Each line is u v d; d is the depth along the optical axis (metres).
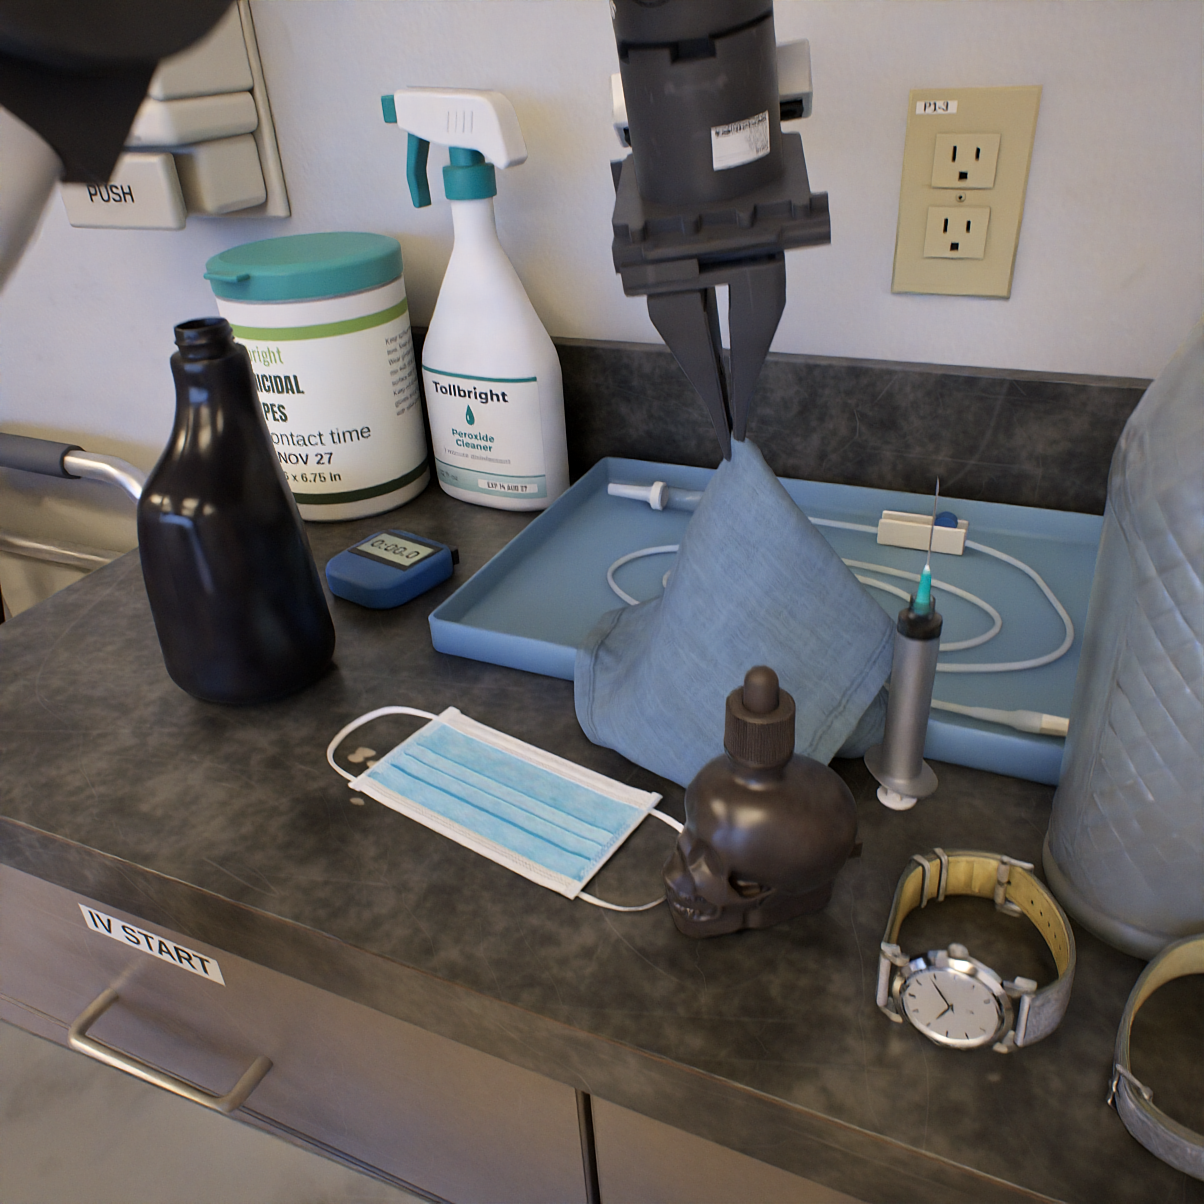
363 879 0.407
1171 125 0.521
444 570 0.617
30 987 0.558
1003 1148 0.298
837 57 0.570
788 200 0.357
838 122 0.586
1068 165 0.549
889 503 0.654
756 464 0.412
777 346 0.667
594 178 0.663
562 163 0.667
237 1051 0.482
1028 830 0.410
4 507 1.135
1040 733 0.459
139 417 0.966
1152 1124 0.284
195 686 0.499
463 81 0.668
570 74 0.637
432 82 0.677
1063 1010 0.321
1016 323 0.599
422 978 0.369
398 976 0.375
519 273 0.721
